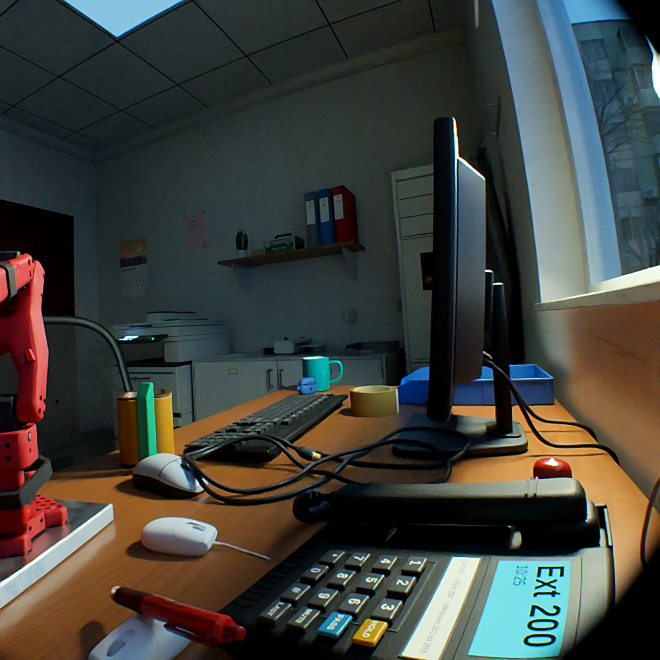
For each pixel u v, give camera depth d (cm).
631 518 29.6
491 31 119.7
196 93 301.4
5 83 259.7
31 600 25.6
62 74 259.4
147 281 349.1
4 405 29.2
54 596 26.4
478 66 184.7
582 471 42.0
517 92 102.1
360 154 264.2
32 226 322.9
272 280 291.9
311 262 278.1
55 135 343.8
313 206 249.7
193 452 53.7
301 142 284.5
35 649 20.5
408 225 215.0
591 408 58.8
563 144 96.8
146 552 33.1
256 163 301.3
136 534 36.5
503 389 55.7
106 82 276.0
